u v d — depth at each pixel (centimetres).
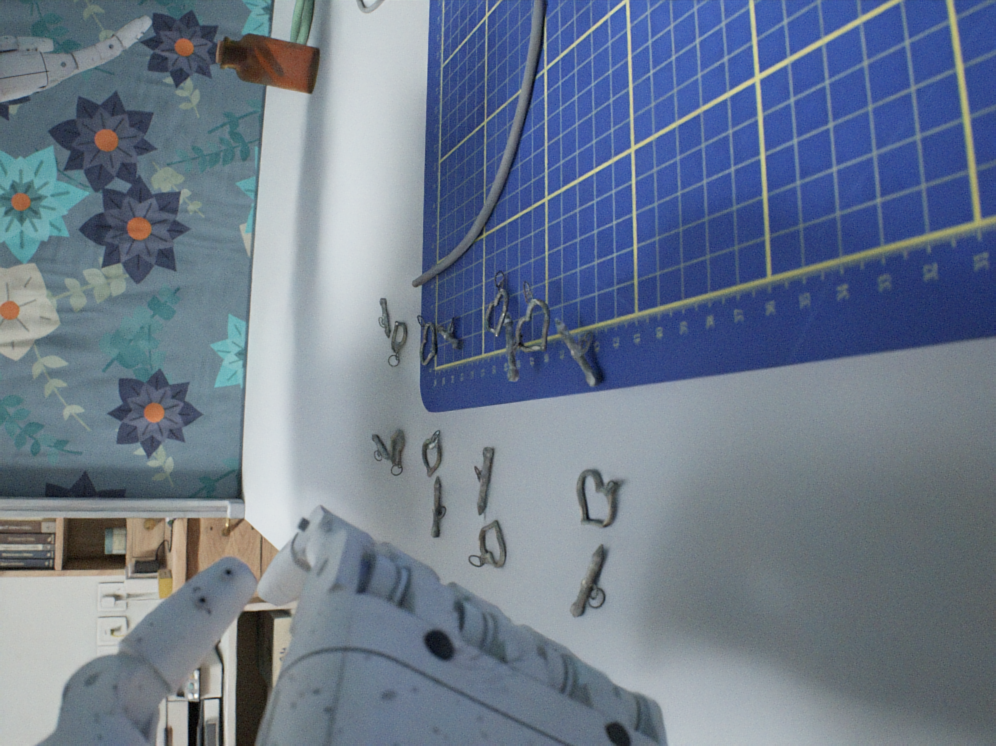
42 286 80.0
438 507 33.8
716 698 17.9
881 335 14.3
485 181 31.1
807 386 16.2
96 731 11.1
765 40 17.4
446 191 34.9
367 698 10.3
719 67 18.8
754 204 17.5
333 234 55.0
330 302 54.5
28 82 50.0
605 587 22.4
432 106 37.4
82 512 79.1
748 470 17.6
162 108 86.5
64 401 80.6
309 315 60.5
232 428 88.7
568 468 24.7
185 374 86.6
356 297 48.4
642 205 21.5
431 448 35.0
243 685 232.8
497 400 28.9
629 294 21.8
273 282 76.8
